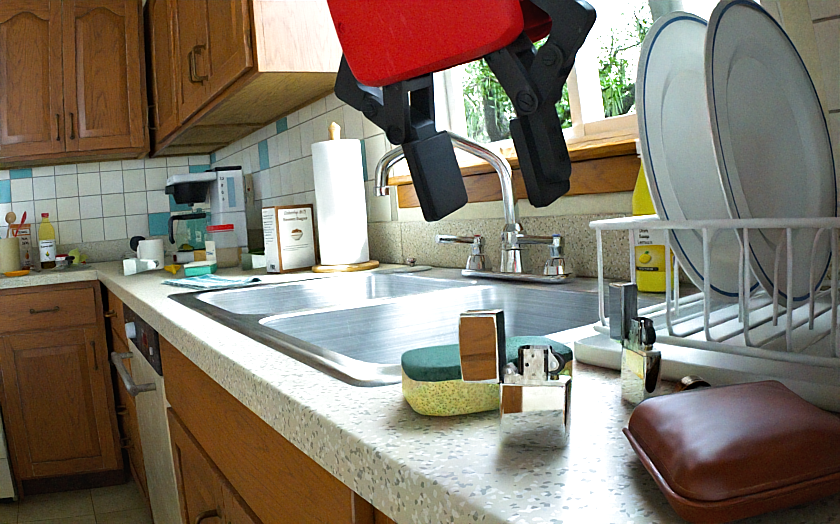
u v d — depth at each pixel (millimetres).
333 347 888
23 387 2351
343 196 1469
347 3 293
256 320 837
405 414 397
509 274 994
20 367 2348
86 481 2514
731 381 320
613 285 374
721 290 445
